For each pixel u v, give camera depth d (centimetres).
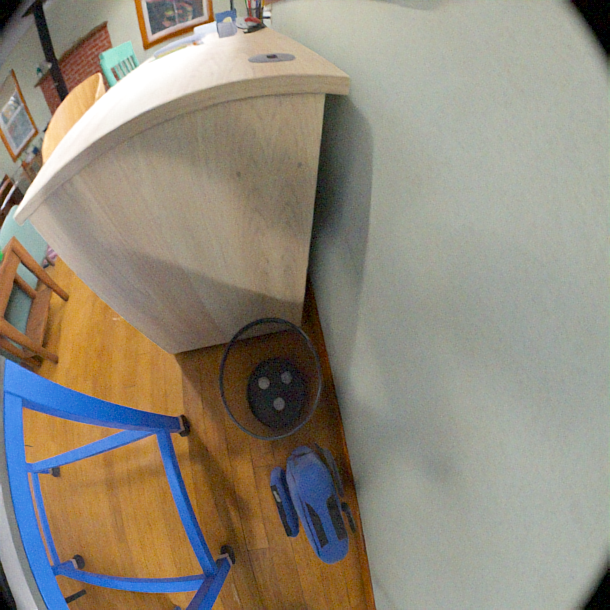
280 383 78.1
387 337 31.5
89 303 86.4
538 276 7.8
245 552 54.5
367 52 18.4
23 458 7.8
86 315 83.7
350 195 36.0
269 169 30.1
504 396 11.3
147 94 19.4
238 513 60.3
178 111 18.2
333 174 41.7
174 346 72.3
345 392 57.9
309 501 35.9
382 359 34.0
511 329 10.7
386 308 30.7
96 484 54.5
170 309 53.1
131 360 77.7
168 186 26.9
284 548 56.1
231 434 70.9
